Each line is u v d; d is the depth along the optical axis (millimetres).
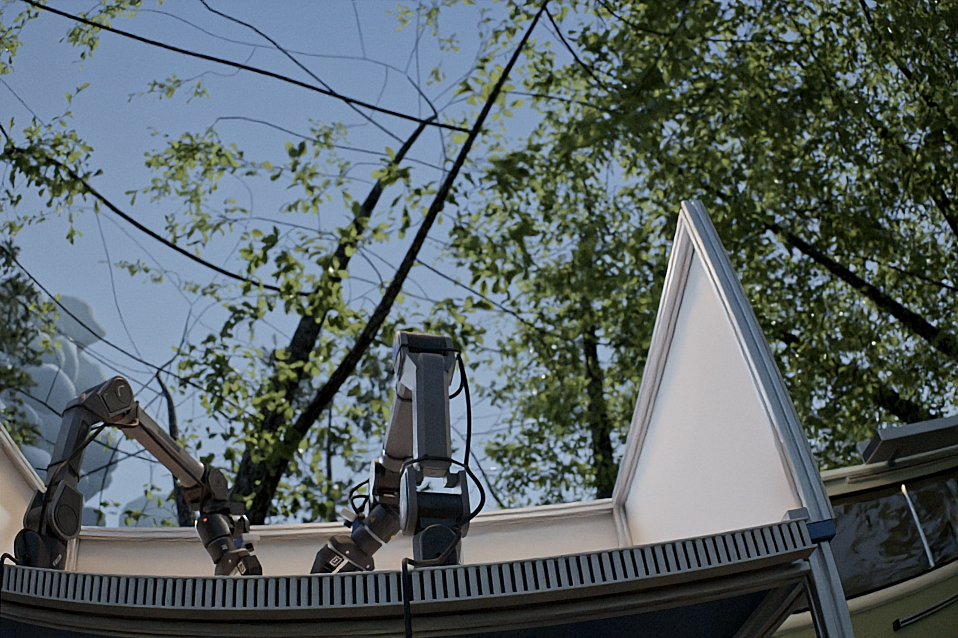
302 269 5255
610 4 6070
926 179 8796
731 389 1242
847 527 3332
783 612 979
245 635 828
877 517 3319
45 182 5503
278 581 832
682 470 1526
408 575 839
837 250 9121
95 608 802
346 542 1303
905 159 4398
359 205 5253
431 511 993
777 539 846
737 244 6139
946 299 10108
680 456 1536
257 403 4985
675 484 1577
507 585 825
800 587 897
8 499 1642
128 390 1234
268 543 2008
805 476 946
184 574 1933
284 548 1999
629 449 1837
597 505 2053
